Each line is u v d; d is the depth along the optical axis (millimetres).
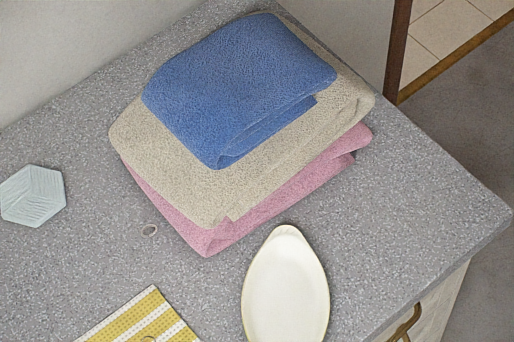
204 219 1151
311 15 1777
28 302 1215
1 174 1327
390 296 1198
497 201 1269
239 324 1185
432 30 2627
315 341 1148
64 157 1339
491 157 2384
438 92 2506
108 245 1256
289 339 1166
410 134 1336
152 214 1280
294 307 1190
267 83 1162
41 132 1365
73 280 1230
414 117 2464
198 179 1168
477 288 2185
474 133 2428
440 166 1304
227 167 1166
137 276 1229
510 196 2319
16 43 1288
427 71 2544
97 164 1330
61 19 1316
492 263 2219
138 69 1423
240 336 1176
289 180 1233
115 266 1238
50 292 1221
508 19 2633
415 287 1204
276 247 1221
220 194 1152
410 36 2618
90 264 1242
